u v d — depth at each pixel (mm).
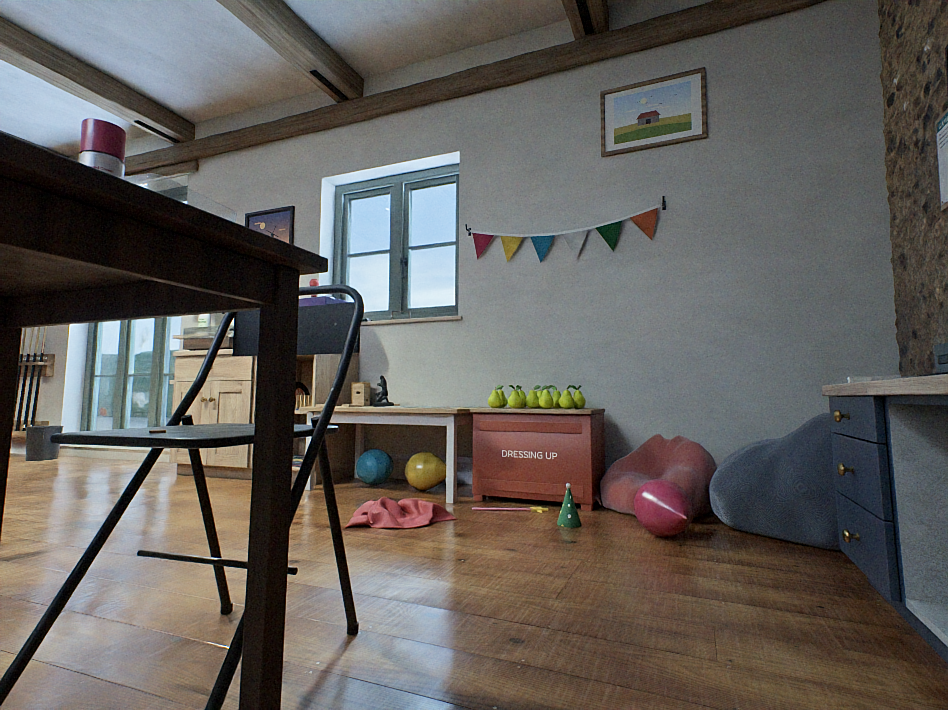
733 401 2573
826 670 1011
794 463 1829
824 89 2547
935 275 1963
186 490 2868
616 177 2901
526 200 3100
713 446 2590
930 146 1978
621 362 2799
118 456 4308
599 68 2997
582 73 3035
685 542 1863
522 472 2491
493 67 3193
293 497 929
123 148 853
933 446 1128
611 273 2863
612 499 2330
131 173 4537
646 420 2723
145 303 884
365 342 3463
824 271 2476
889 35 2346
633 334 2788
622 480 2348
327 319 1228
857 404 1304
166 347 4476
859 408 1290
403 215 3631
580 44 2986
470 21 3124
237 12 2840
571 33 3084
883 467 1174
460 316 3181
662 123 2820
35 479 3293
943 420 1126
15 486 3046
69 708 887
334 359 3216
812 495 1765
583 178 2975
